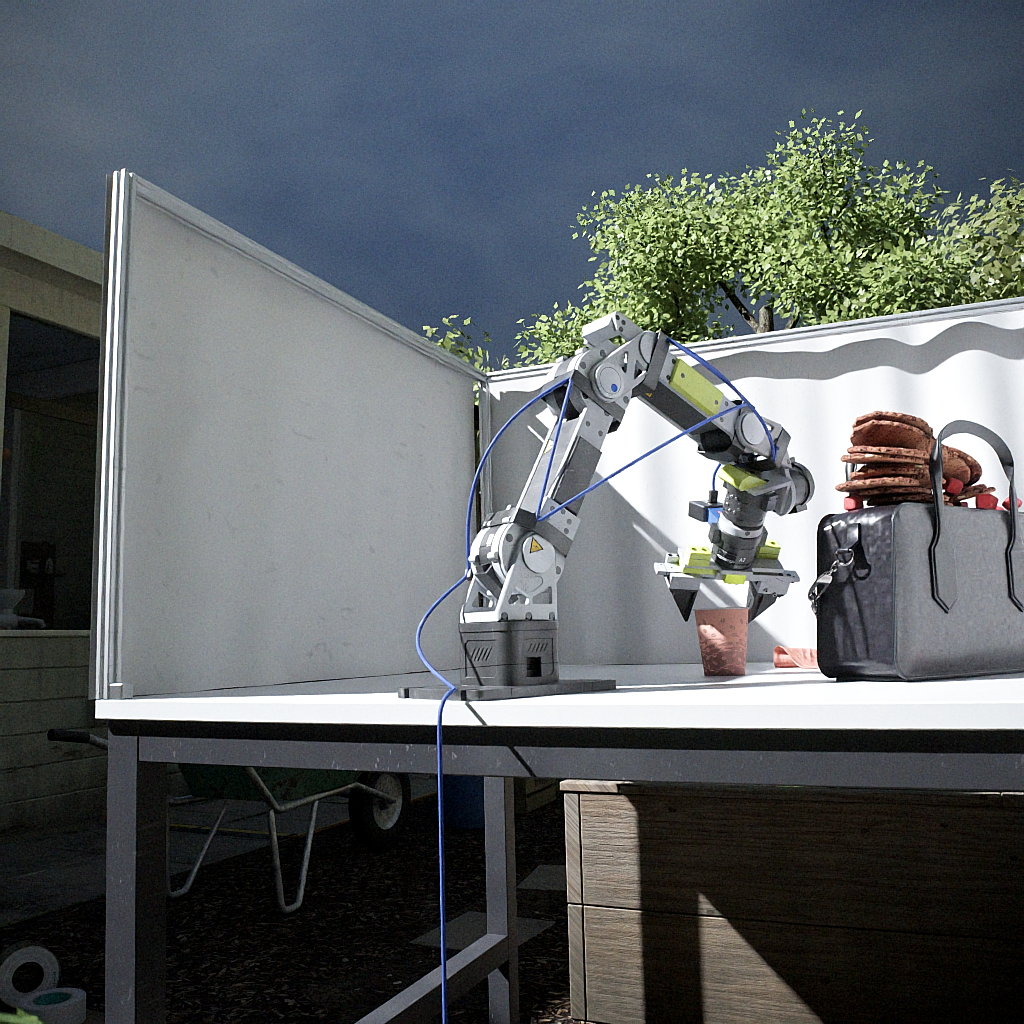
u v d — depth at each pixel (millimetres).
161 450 1229
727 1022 1884
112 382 1128
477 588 1049
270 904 2987
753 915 1887
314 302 1575
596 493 2021
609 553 2000
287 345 1497
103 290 1147
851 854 1825
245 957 2475
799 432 1856
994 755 722
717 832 1935
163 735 1045
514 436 2103
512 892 1937
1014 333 1727
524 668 977
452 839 3923
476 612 1044
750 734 797
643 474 1969
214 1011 2104
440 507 1944
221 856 3682
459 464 2054
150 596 1194
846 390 1832
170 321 1261
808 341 1872
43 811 4126
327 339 1603
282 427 1469
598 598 1991
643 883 1986
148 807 1065
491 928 1919
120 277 1137
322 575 1550
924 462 1131
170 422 1245
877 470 1077
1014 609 1111
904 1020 1752
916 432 1074
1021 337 1722
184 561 1239
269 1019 2055
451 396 2024
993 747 723
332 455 1600
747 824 1912
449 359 1944
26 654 4118
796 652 1495
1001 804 1725
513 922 1930
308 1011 2098
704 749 811
